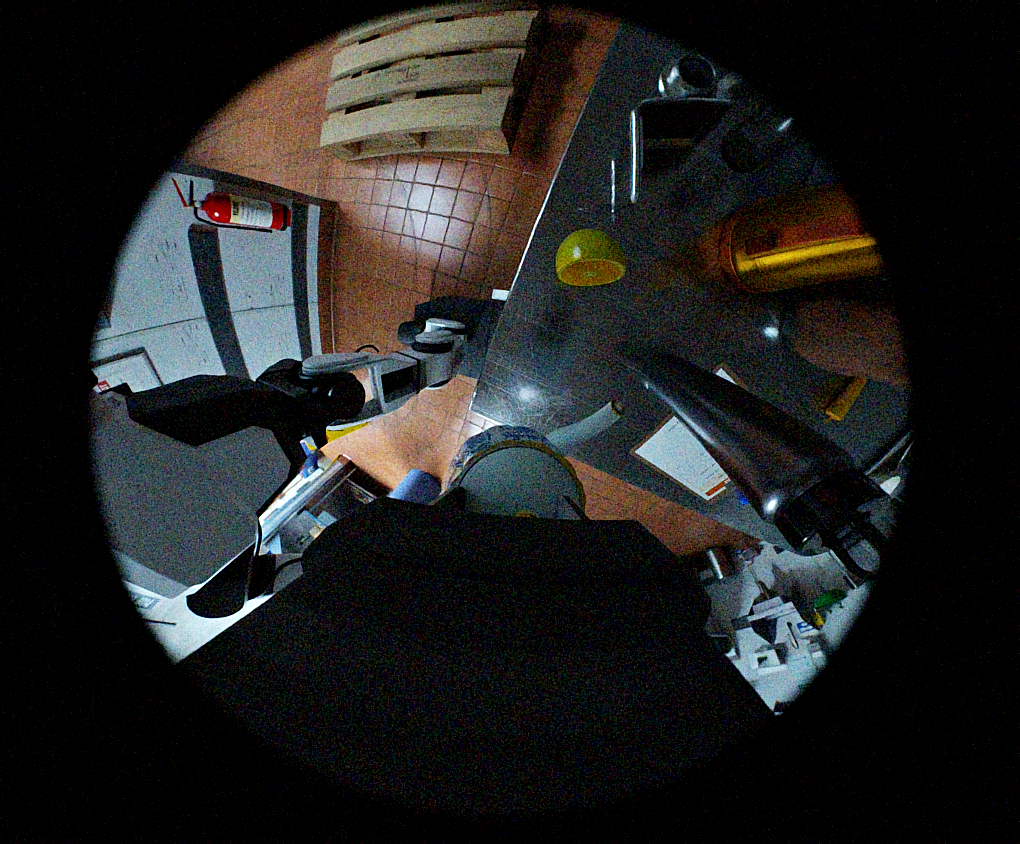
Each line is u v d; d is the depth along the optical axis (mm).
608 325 258
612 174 163
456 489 114
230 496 162
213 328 629
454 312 1006
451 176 774
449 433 1684
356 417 447
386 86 417
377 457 2217
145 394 105
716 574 1422
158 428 96
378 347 1435
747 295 177
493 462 128
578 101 472
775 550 1103
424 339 584
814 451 61
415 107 477
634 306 236
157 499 83
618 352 272
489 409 380
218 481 148
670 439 309
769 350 195
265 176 832
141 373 362
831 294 96
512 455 130
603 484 1548
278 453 233
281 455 240
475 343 1066
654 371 255
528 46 299
